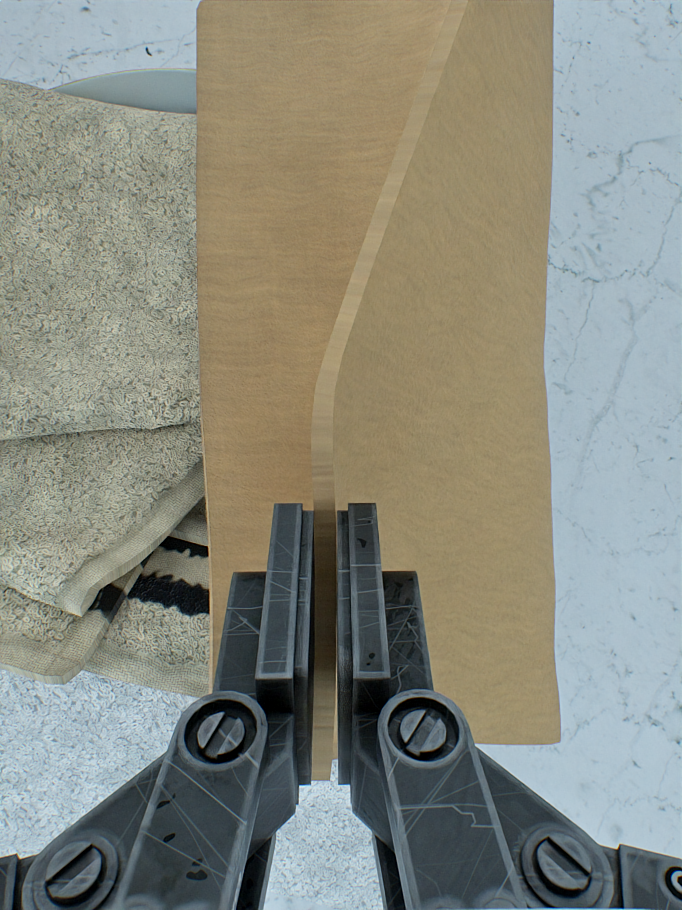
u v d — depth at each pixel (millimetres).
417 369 151
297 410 221
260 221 243
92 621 196
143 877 75
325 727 128
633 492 295
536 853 83
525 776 268
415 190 134
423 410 157
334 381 128
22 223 235
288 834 215
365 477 150
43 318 230
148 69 276
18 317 228
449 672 167
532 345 186
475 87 143
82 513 208
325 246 244
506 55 152
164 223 248
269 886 220
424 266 143
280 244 242
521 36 157
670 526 293
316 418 128
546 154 183
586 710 275
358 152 252
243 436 210
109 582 194
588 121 332
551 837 83
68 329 230
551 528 196
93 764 204
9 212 233
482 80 145
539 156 178
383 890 96
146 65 322
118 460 217
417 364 150
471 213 152
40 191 238
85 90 276
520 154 167
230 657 106
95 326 231
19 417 211
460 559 170
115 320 233
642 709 276
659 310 313
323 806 214
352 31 269
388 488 157
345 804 215
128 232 245
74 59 320
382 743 89
